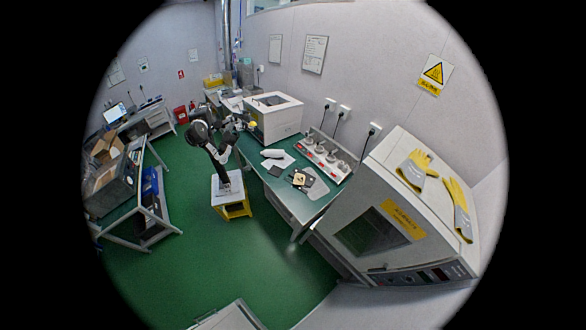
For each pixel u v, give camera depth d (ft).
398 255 1.310
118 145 2.767
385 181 1.137
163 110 5.817
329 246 2.755
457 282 0.657
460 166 1.468
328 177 3.346
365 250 2.459
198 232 4.137
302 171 3.328
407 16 0.956
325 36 2.255
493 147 0.827
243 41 4.440
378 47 1.696
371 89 2.313
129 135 5.021
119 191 1.754
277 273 3.741
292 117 3.749
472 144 1.163
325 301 3.158
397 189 1.076
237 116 2.455
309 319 2.661
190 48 5.594
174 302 2.313
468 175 1.362
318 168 3.490
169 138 7.272
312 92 3.533
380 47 1.670
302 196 2.973
